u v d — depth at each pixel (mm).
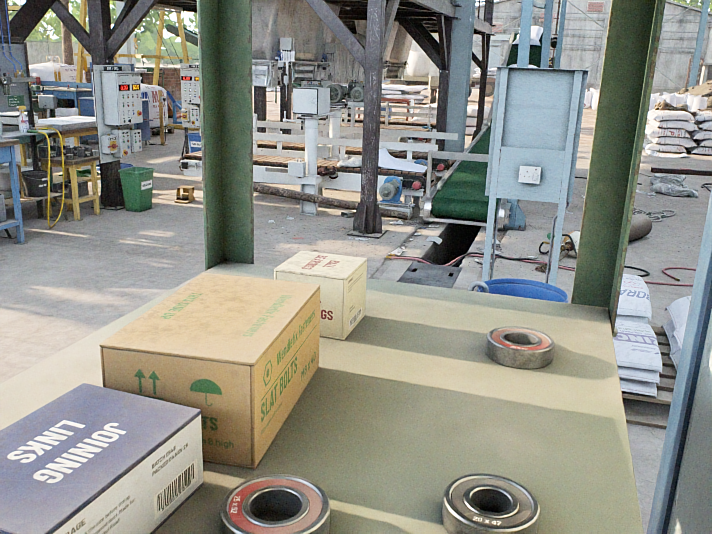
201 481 364
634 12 591
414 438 420
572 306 665
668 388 3247
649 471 2814
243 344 385
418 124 13353
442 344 562
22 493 281
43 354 3682
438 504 358
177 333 397
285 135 8032
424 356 538
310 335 478
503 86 3894
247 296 463
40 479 291
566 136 3910
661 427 3154
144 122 12042
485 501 352
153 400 360
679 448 663
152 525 325
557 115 3893
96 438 323
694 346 648
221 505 327
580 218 7569
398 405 459
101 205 7245
